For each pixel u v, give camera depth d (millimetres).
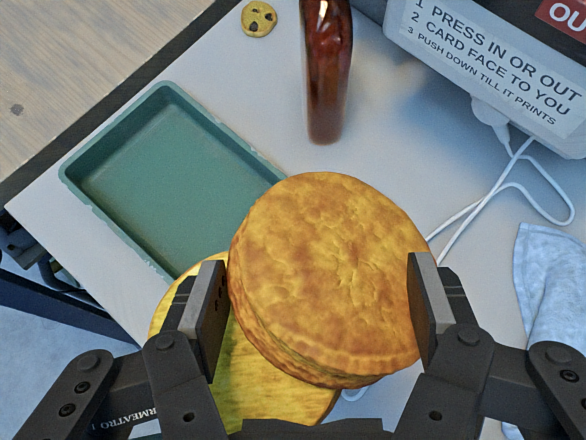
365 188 194
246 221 170
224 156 561
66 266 531
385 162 553
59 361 1409
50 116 616
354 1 621
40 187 563
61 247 538
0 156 601
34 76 636
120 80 629
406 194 539
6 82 635
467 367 121
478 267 509
